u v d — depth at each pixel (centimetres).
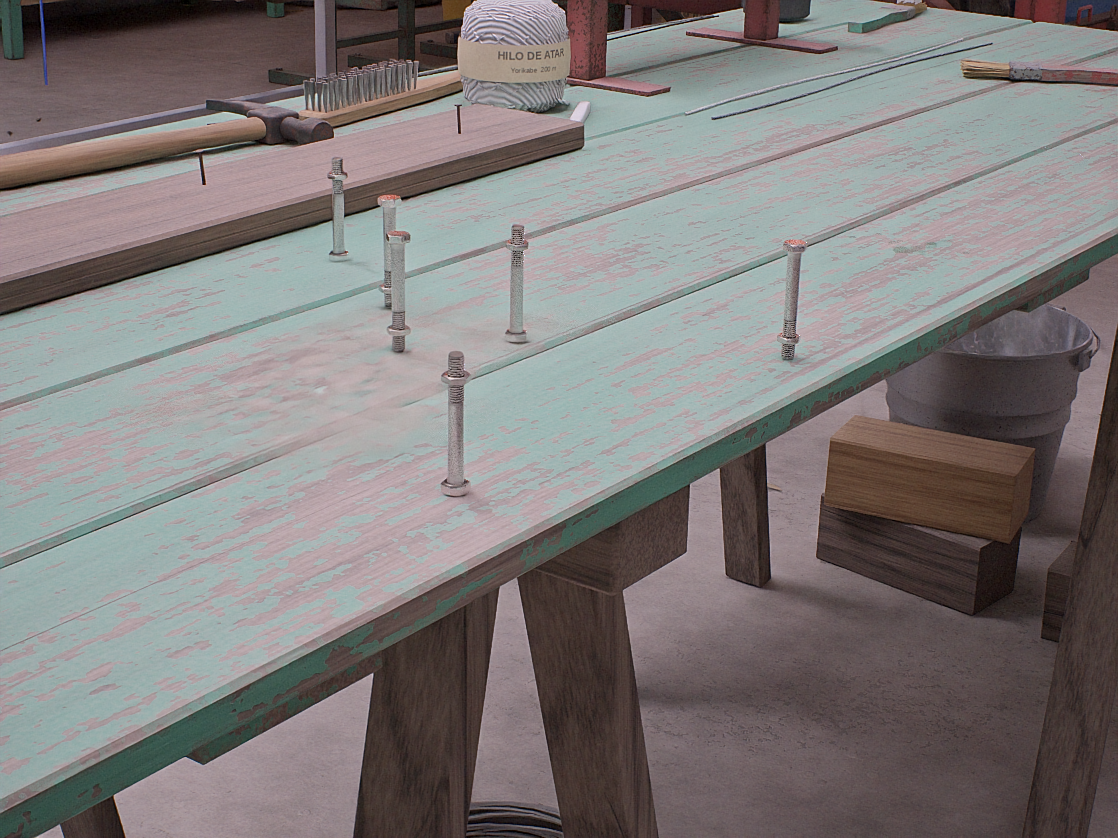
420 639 100.1
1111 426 187.1
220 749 76.1
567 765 117.3
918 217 143.6
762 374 108.8
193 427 98.9
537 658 113.8
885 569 259.6
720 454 100.3
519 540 87.0
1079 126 177.4
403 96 176.3
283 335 113.4
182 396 103.2
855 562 263.0
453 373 89.2
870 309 121.2
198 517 88.0
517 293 112.0
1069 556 246.4
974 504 250.0
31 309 117.1
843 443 256.0
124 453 95.2
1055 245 137.0
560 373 108.2
